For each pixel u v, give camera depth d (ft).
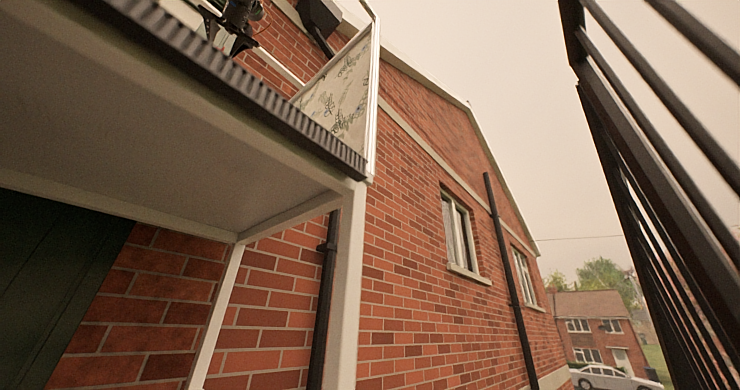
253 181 1.822
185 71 0.957
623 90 1.431
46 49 0.972
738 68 0.636
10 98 1.203
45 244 2.267
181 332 2.580
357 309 1.364
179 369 2.485
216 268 2.997
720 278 1.157
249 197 2.059
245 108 1.111
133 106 1.218
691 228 1.274
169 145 1.481
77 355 2.047
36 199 2.305
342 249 1.502
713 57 0.684
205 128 1.338
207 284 2.879
